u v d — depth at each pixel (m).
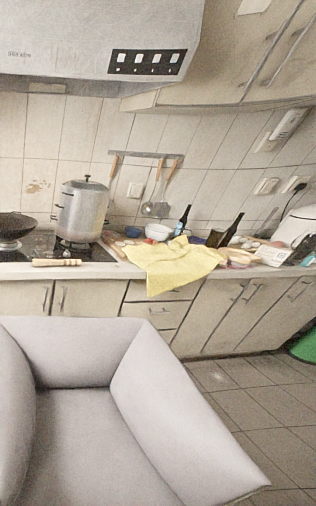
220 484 0.651
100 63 0.838
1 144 1.334
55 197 1.550
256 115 1.397
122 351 1.045
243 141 1.462
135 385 0.926
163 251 1.421
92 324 1.048
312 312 1.690
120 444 0.896
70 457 0.853
